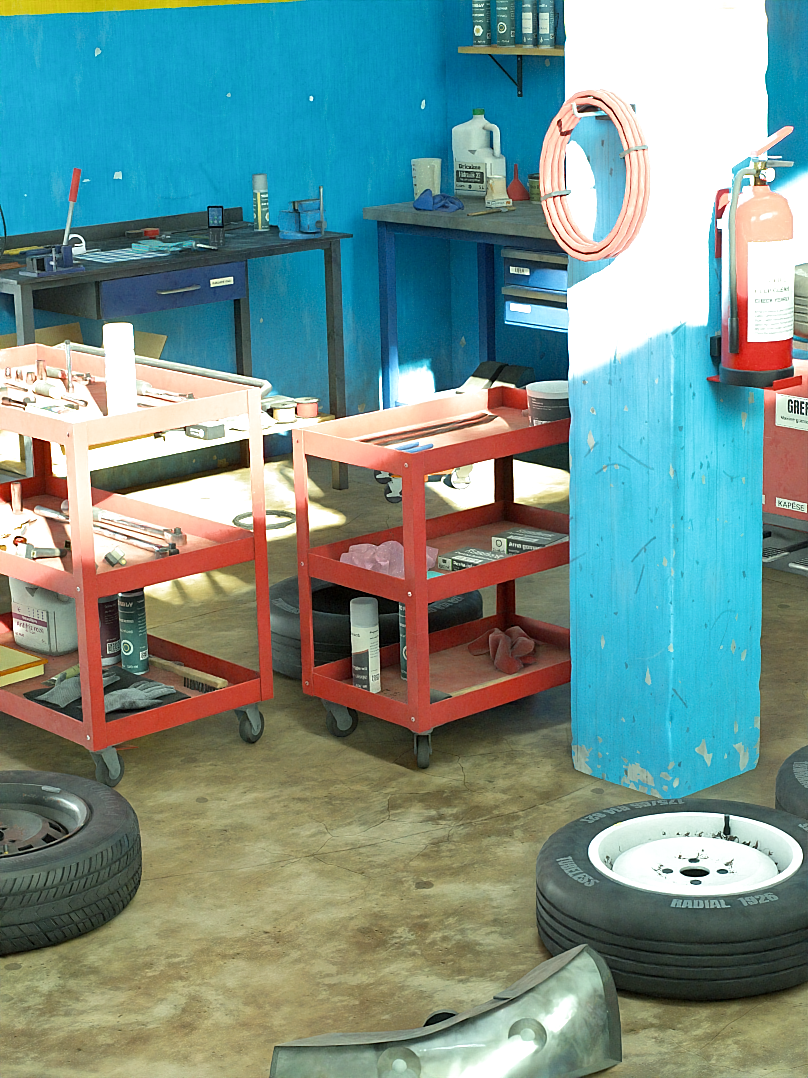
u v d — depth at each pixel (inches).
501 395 219.23
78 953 166.76
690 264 182.66
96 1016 156.83
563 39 315.88
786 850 166.02
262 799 195.80
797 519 251.56
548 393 205.53
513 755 204.61
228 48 307.60
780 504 253.41
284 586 234.86
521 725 212.28
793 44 286.73
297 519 204.79
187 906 174.45
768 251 179.10
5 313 291.37
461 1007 156.75
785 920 155.19
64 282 269.63
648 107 179.92
